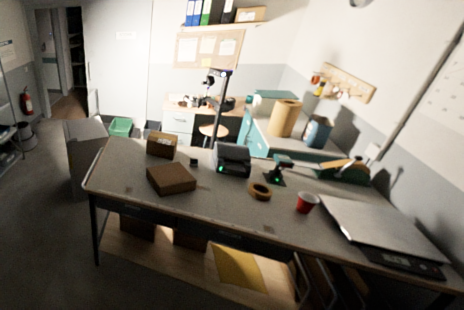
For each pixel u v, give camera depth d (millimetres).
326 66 2096
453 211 1157
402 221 1277
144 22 3147
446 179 1193
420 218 1288
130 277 1957
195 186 1557
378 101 1588
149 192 1582
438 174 1227
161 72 3411
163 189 1510
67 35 5372
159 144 1853
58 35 5050
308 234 1285
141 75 3484
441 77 1257
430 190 1254
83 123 2611
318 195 1440
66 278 1986
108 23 3326
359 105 1729
